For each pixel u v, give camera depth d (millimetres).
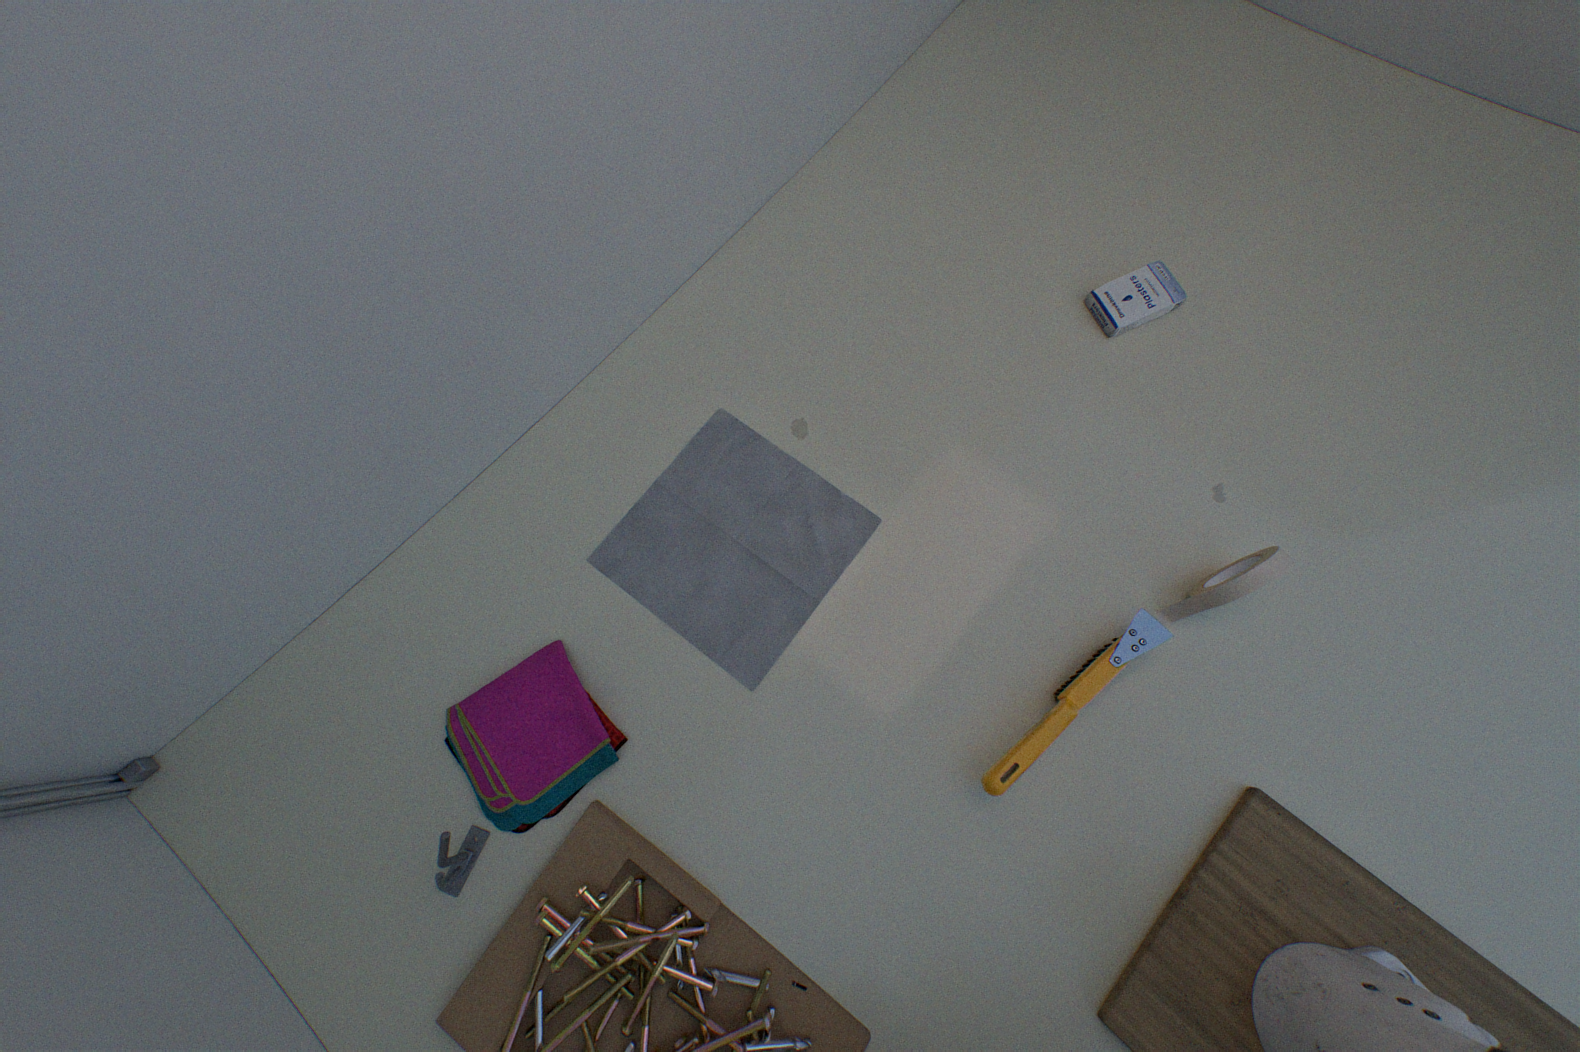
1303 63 950
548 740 729
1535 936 667
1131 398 832
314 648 794
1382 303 849
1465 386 814
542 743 728
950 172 940
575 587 799
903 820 710
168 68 415
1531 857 684
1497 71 893
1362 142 911
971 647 756
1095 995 662
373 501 741
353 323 586
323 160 494
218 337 519
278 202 490
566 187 660
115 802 747
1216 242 885
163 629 662
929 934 681
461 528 828
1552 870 681
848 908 690
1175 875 687
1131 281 849
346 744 762
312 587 763
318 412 618
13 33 374
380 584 812
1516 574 754
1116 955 670
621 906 701
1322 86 938
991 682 745
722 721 747
